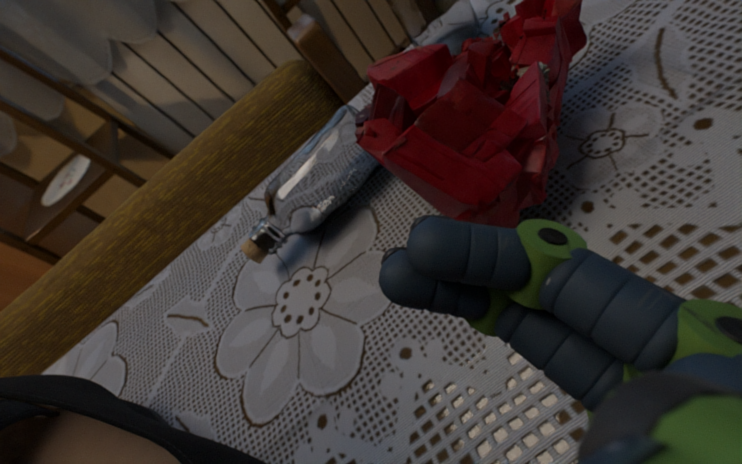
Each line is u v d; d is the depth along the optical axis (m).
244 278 0.291
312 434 0.204
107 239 0.428
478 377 0.176
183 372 0.276
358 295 0.230
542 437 0.154
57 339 0.445
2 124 1.195
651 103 0.196
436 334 0.195
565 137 0.210
